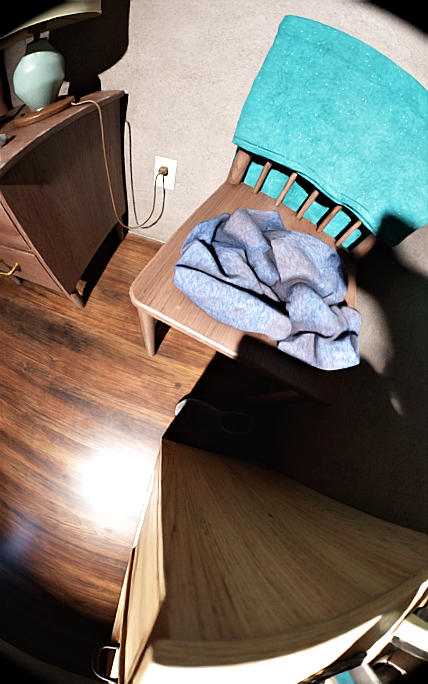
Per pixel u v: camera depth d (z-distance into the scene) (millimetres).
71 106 200
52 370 649
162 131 389
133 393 708
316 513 282
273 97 210
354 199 333
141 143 429
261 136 287
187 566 113
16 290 660
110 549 540
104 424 660
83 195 413
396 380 359
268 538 184
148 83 246
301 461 561
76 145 278
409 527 189
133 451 663
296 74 154
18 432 560
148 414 705
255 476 502
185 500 248
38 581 373
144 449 674
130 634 119
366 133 202
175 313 328
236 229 332
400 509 226
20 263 422
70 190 356
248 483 419
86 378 678
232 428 745
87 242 549
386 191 285
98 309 738
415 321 342
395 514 230
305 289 324
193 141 413
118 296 767
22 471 527
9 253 376
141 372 730
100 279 763
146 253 832
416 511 195
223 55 170
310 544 173
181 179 545
